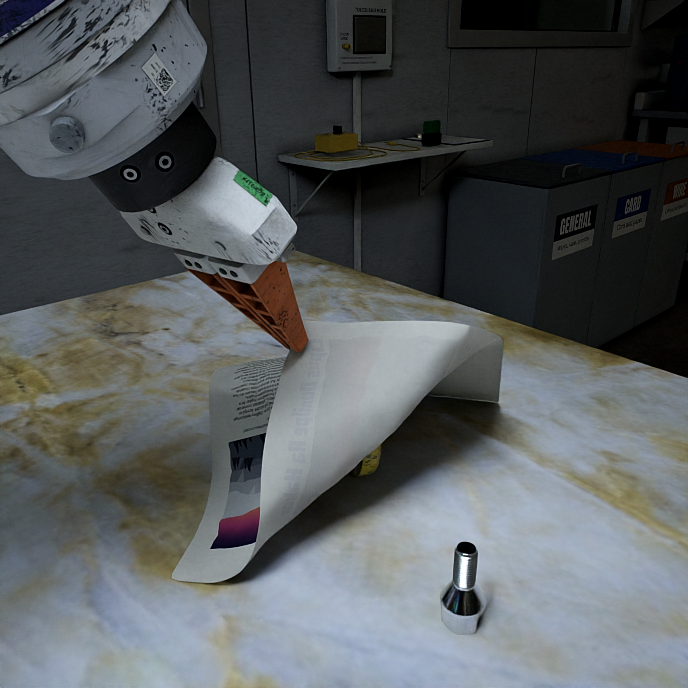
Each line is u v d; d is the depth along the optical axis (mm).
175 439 508
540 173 2209
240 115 1709
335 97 1896
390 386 377
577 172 2216
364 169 2055
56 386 594
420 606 351
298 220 1941
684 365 2497
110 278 1598
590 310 2468
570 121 2746
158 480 459
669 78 2887
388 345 388
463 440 501
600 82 2809
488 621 341
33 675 315
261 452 431
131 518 422
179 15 247
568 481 451
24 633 338
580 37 2599
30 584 370
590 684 306
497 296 2293
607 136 2984
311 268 912
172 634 336
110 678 313
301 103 1824
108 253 1576
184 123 272
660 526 407
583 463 470
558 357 634
